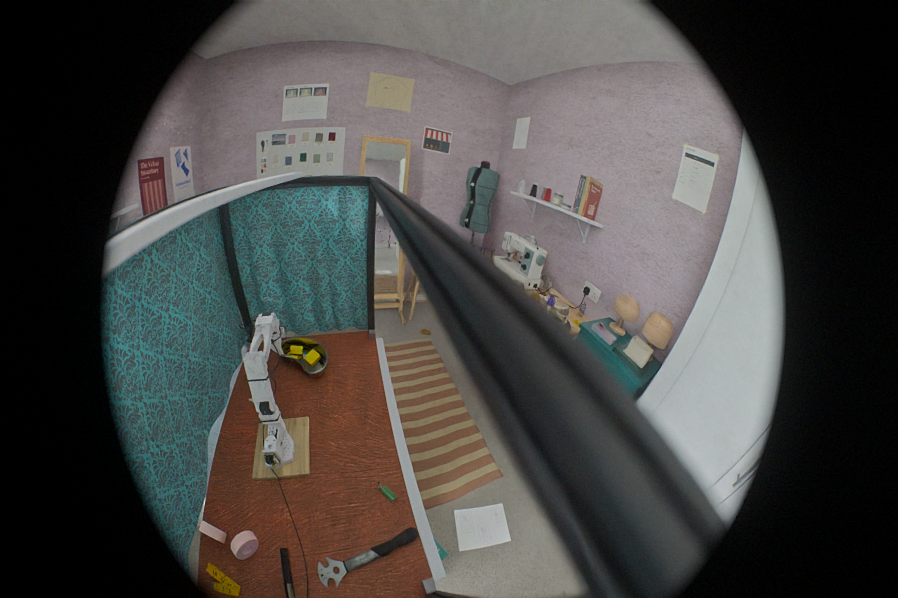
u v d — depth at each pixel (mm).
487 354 85
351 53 1225
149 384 209
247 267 667
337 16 802
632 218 1008
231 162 1255
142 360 198
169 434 238
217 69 747
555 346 68
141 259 200
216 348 525
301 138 1452
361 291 902
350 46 1185
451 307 108
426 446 1305
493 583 704
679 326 789
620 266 1133
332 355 830
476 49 1249
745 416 233
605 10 427
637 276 1027
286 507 378
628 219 1035
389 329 2190
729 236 290
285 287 775
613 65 796
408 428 1385
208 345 473
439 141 1920
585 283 1398
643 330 898
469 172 1938
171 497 181
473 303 81
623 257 1106
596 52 780
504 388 72
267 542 293
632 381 787
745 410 237
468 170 1972
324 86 1304
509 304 90
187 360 366
